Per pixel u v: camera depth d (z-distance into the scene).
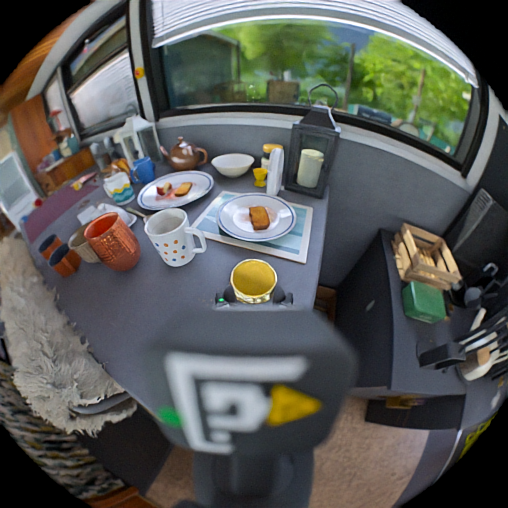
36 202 0.590
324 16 0.179
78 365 0.167
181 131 0.649
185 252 0.317
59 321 0.215
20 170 0.573
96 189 0.646
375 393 0.404
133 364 0.212
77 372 0.161
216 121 0.565
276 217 0.420
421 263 0.362
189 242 0.317
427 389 0.223
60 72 0.396
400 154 0.389
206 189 0.508
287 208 0.428
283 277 0.317
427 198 0.428
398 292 0.415
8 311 0.158
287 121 0.482
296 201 0.490
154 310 0.274
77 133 0.849
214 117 0.558
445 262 0.434
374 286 0.547
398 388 0.250
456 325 0.308
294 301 0.285
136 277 0.320
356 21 0.152
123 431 0.525
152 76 0.468
